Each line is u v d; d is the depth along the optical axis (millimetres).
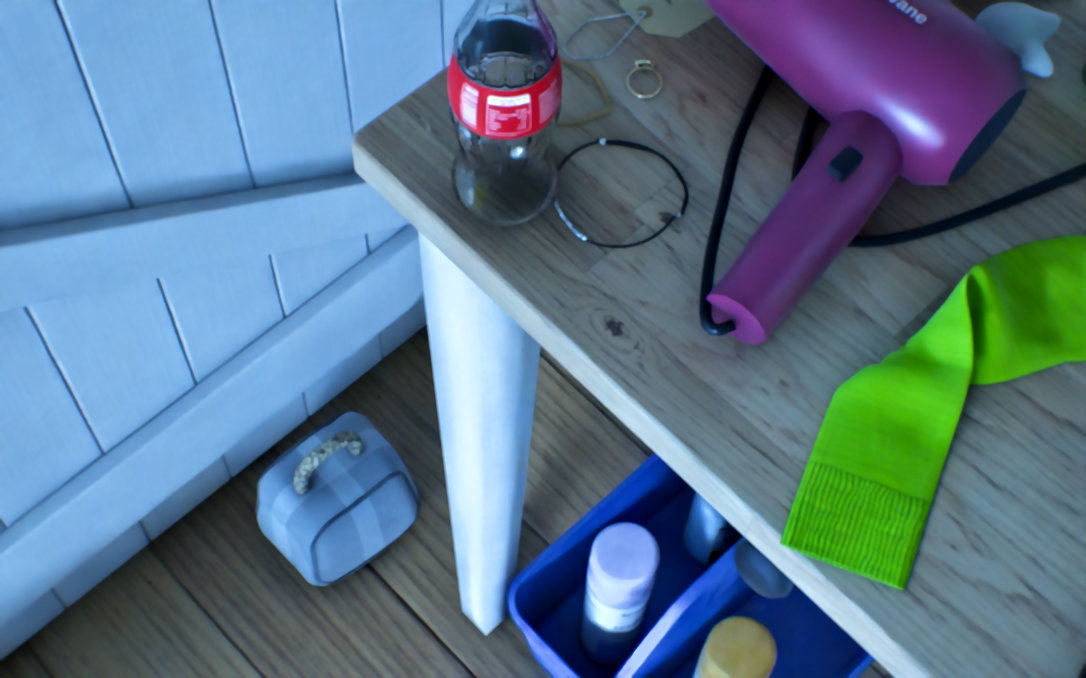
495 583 1347
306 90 1151
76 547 1338
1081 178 807
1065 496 723
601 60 835
